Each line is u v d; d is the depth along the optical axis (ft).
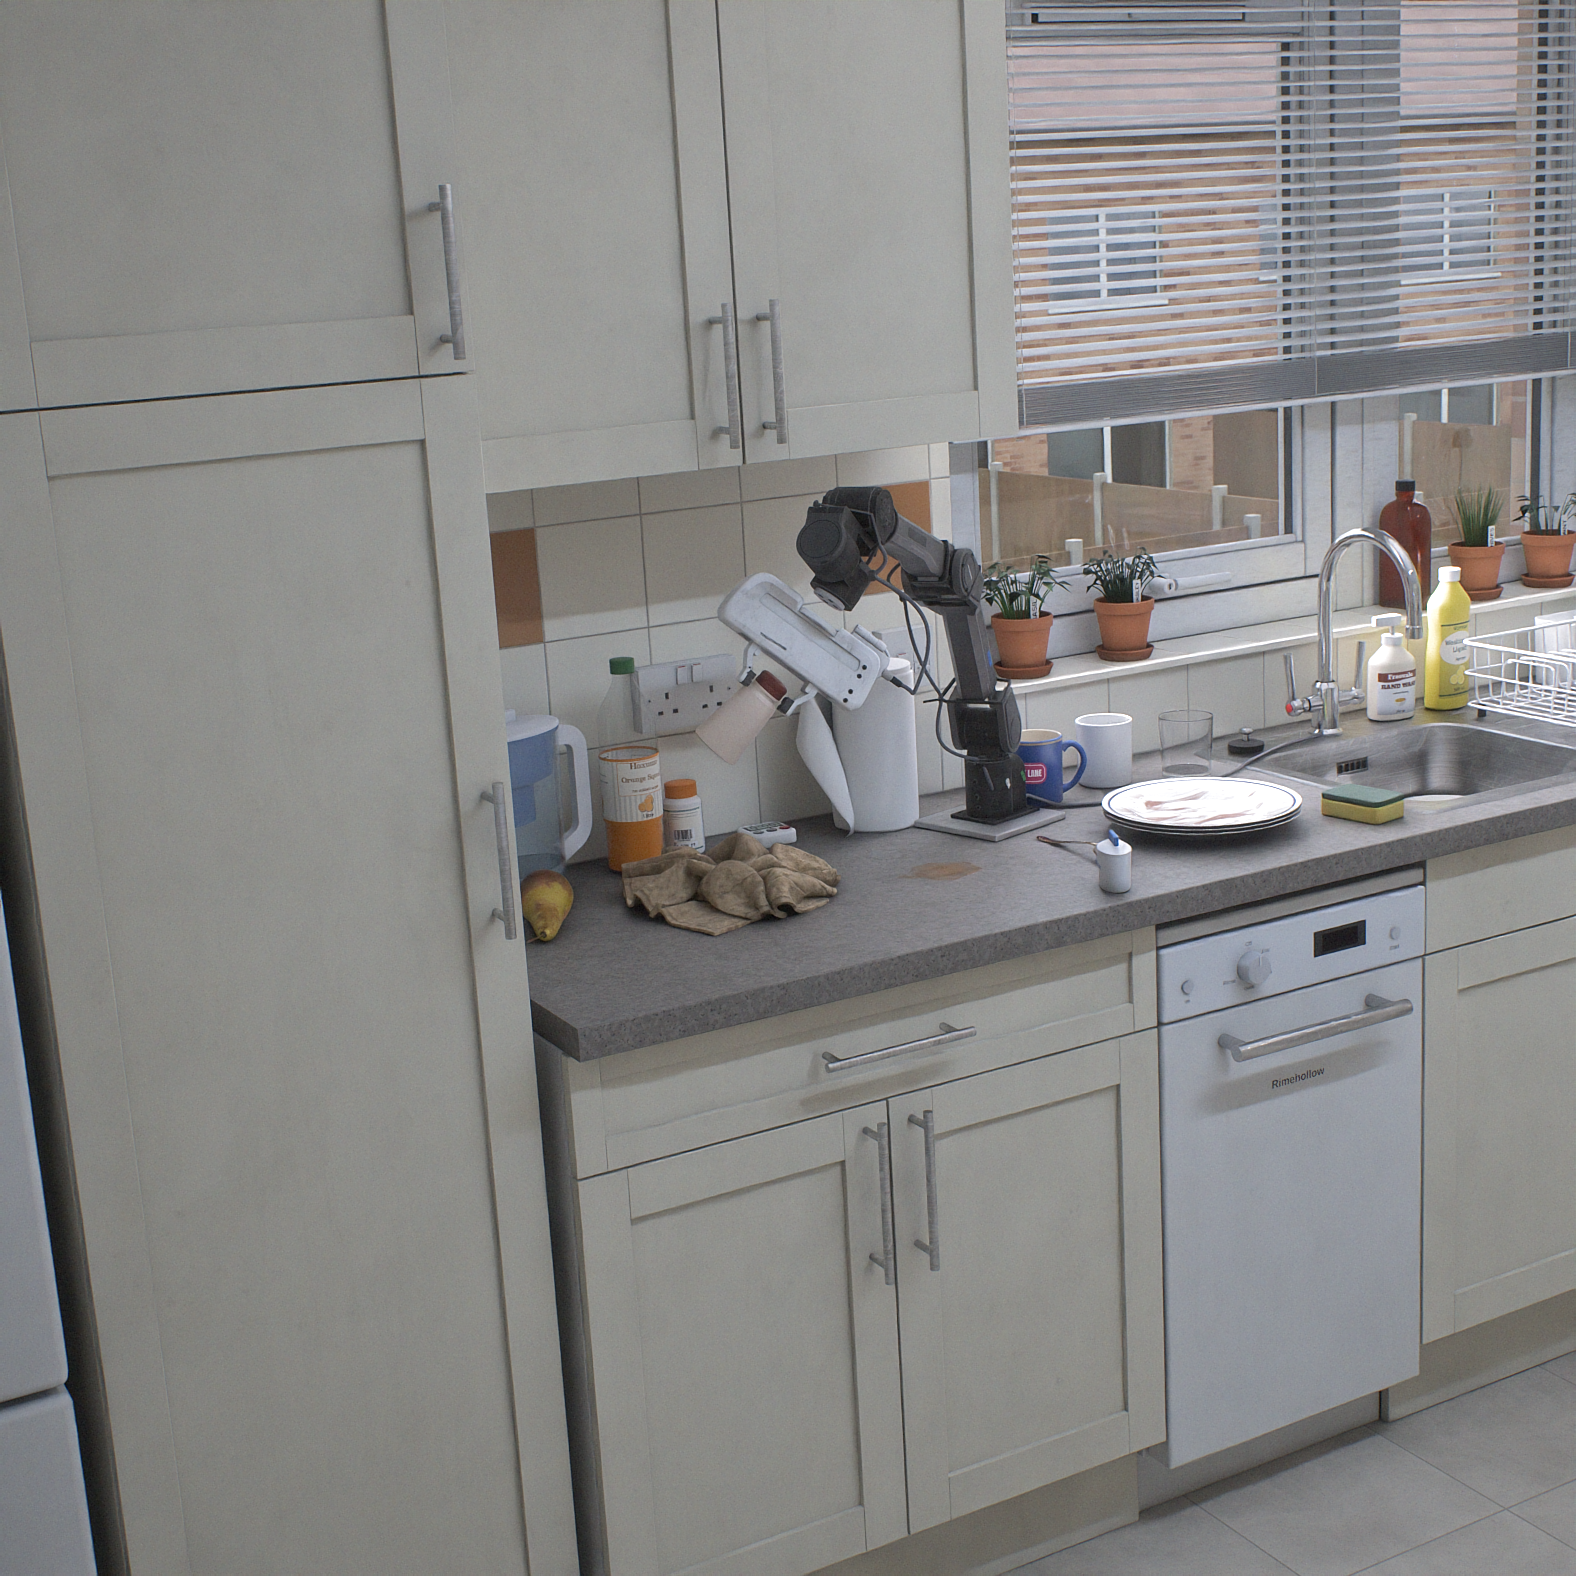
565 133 8.498
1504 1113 10.665
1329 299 11.820
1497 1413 10.966
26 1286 7.136
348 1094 7.928
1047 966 9.167
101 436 7.113
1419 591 11.060
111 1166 7.534
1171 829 9.816
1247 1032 9.745
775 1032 8.591
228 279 7.244
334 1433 8.127
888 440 9.375
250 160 7.213
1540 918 10.516
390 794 7.811
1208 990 9.579
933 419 9.463
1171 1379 9.883
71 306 7.027
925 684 10.829
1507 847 10.329
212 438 7.281
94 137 6.974
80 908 7.336
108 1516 7.994
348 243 7.411
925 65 9.185
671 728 10.210
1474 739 11.769
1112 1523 10.161
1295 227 11.671
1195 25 11.136
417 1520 8.351
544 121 8.450
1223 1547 10.003
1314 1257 10.176
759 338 9.007
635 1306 8.500
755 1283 8.776
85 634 7.220
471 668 7.846
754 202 8.894
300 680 7.587
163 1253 7.701
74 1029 7.395
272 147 7.239
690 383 8.922
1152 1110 9.570
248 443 7.340
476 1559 8.501
